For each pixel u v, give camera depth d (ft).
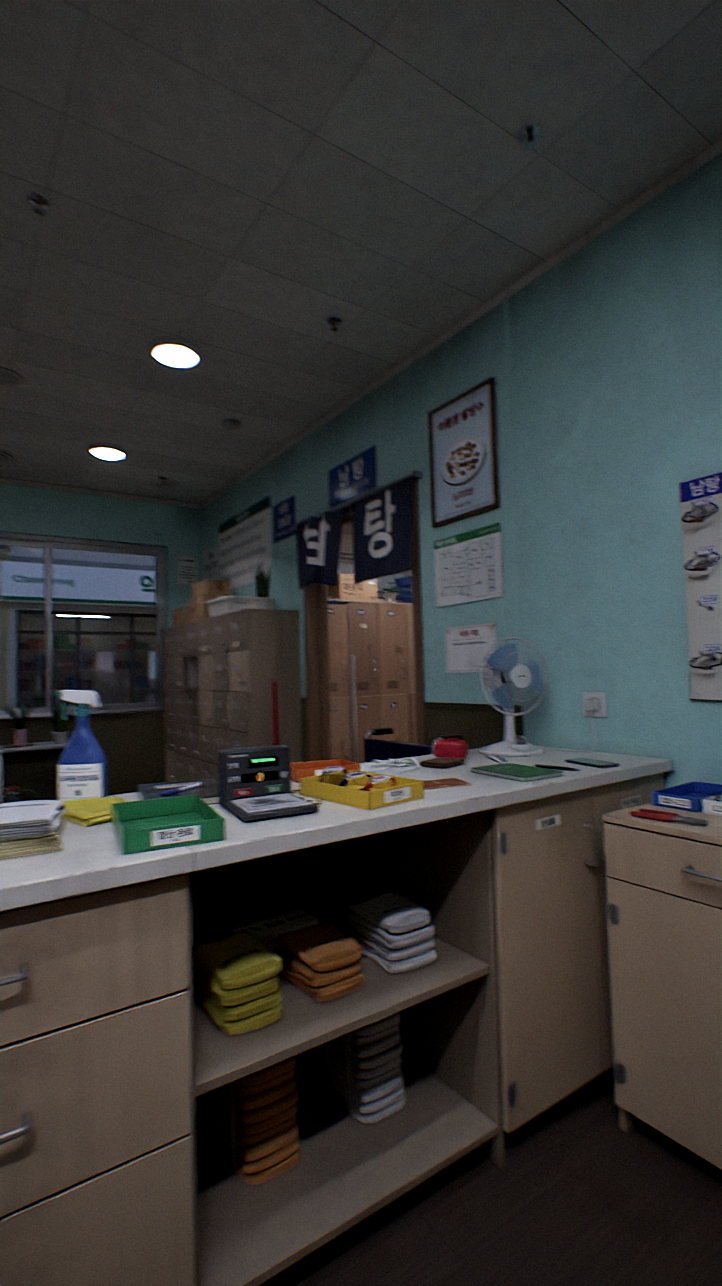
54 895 2.933
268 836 3.593
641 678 6.355
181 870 3.283
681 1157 4.704
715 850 4.355
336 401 11.100
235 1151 4.268
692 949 4.485
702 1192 4.380
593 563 6.835
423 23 4.611
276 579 13.423
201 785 4.967
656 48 4.837
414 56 4.864
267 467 13.827
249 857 3.505
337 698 17.663
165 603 16.894
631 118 5.467
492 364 8.115
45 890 2.913
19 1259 2.834
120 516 16.165
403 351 9.421
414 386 9.475
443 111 5.360
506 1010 4.711
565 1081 5.051
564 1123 5.106
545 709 7.378
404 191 6.258
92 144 5.589
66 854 3.323
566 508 7.137
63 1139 2.968
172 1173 3.247
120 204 6.319
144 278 7.515
